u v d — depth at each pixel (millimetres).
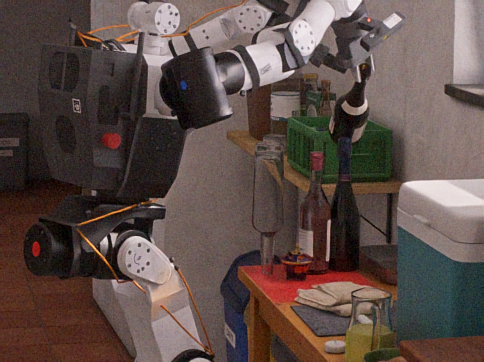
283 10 3425
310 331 3076
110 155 2989
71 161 3039
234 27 3505
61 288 6416
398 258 2931
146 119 2994
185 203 4887
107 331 5758
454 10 3465
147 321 3190
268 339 3636
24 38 8872
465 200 2732
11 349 5507
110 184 3022
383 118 4014
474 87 3428
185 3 4756
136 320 3230
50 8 8864
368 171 3852
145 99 2972
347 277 3533
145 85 2972
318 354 2938
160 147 3040
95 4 5882
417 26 3711
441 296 2692
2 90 8911
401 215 2897
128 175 3018
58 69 3110
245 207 4927
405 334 2909
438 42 3566
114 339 5644
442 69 3546
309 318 3161
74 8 8890
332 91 4500
